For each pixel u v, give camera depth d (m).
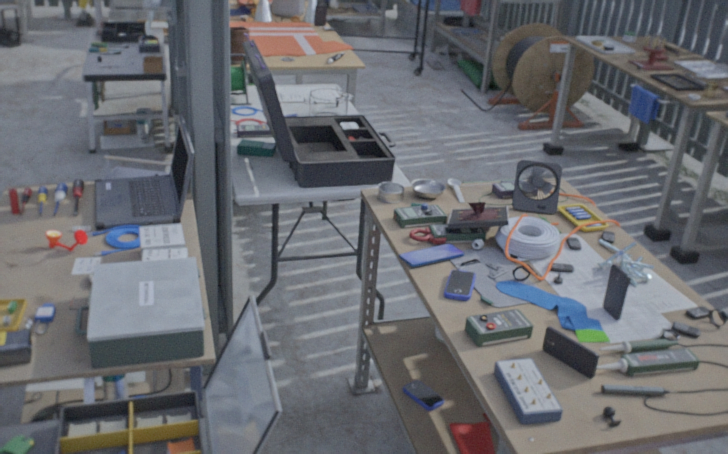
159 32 5.290
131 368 1.662
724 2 4.492
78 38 6.779
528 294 1.958
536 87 5.426
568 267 2.083
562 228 2.323
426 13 6.215
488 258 2.117
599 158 5.022
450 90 6.148
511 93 5.810
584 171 4.802
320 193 2.621
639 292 2.016
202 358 1.704
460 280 1.975
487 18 7.227
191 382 1.761
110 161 4.440
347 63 3.872
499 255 2.136
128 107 5.276
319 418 2.628
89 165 4.370
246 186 2.614
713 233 3.807
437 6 7.006
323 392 2.750
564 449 1.472
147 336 1.646
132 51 4.821
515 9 7.126
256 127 3.043
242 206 4.037
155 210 2.286
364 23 8.075
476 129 5.362
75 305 1.853
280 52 3.958
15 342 1.628
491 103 5.879
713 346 1.817
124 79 4.398
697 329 1.856
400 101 5.807
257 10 4.555
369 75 6.370
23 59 6.106
